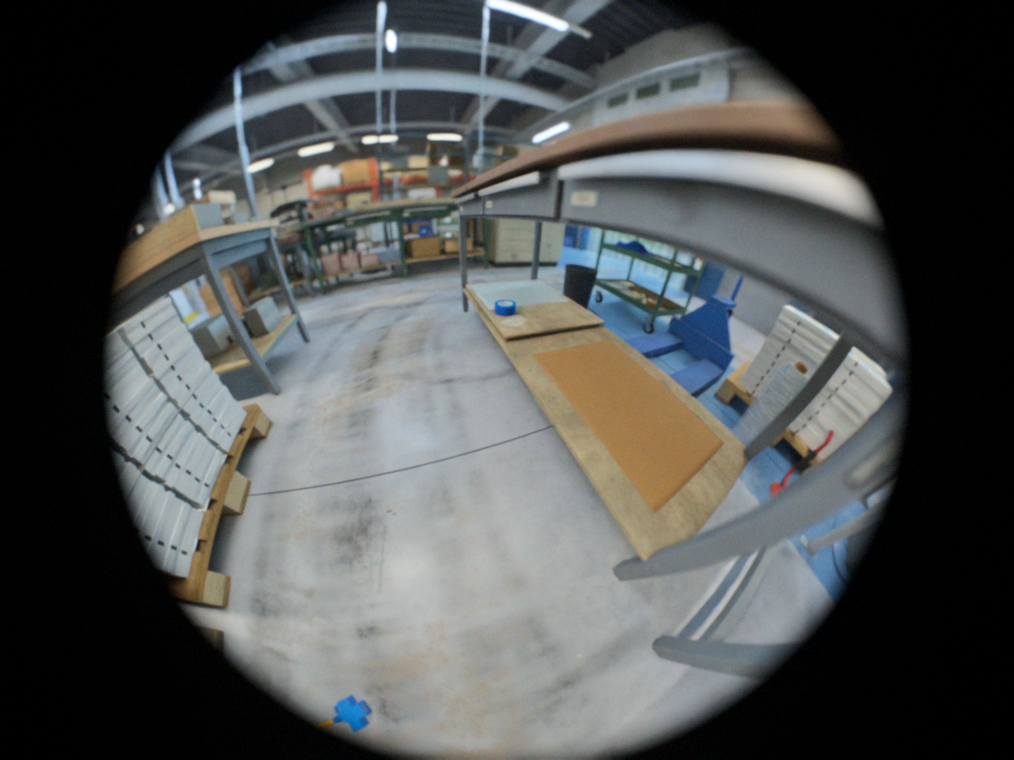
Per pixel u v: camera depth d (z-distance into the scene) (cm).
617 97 248.5
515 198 55.2
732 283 227.4
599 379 80.4
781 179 6.9
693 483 45.9
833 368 23.9
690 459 51.9
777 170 6.8
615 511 42.7
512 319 108.8
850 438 7.0
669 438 58.5
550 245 293.6
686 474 48.3
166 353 24.4
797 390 45.6
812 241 7.6
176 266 31.3
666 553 28.7
